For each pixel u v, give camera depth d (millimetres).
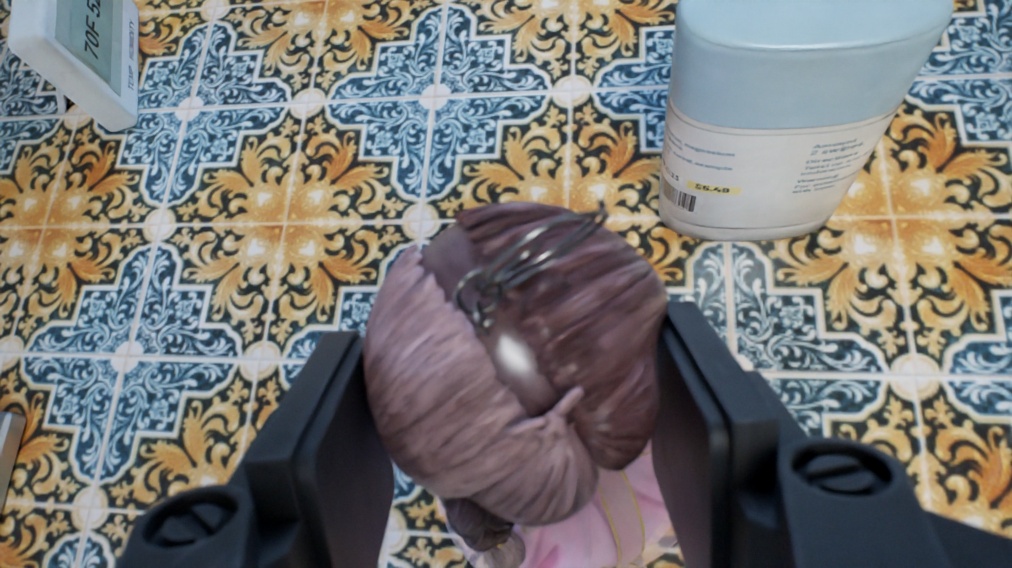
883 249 257
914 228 257
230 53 342
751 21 168
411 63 321
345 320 282
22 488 279
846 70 169
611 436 88
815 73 171
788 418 90
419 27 328
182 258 305
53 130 344
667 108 211
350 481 95
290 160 313
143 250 310
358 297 284
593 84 302
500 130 301
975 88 273
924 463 230
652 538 235
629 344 91
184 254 305
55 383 293
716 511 81
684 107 197
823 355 247
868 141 203
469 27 323
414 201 296
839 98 180
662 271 267
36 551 269
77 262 313
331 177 307
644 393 91
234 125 326
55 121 345
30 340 303
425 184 298
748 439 76
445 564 243
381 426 99
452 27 325
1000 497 222
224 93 334
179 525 73
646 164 284
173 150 327
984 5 285
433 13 330
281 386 276
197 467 270
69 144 339
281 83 330
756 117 190
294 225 301
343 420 94
